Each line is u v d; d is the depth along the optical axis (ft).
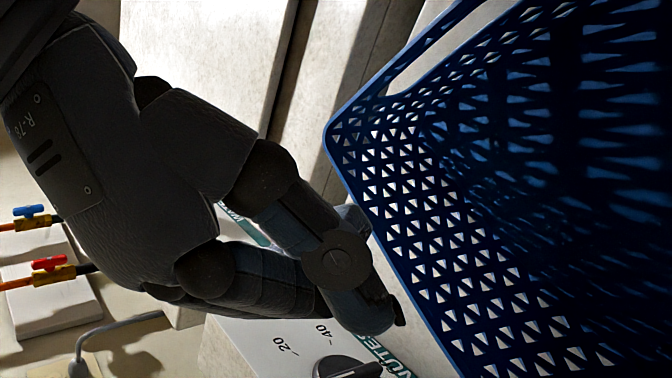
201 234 0.429
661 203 1.162
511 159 1.318
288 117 2.078
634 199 1.182
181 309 2.139
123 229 0.452
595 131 1.202
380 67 1.817
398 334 1.734
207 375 1.975
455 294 1.259
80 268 2.875
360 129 1.443
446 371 1.602
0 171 4.318
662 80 1.141
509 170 1.325
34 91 0.449
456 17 1.085
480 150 1.373
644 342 1.229
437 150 1.474
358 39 1.707
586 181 1.222
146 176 0.423
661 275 1.185
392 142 1.474
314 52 1.889
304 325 1.855
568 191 1.246
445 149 1.453
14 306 2.797
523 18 1.161
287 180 0.417
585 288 1.263
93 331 2.345
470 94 1.376
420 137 1.505
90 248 0.517
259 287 0.442
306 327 1.846
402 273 1.255
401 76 1.568
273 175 0.413
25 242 3.326
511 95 1.301
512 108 1.302
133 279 0.492
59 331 2.736
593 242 1.235
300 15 1.930
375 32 1.718
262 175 0.416
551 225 1.279
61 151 0.453
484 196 1.382
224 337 1.794
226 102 2.383
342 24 1.749
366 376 1.588
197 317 2.213
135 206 0.432
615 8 1.175
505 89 1.310
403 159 1.450
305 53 1.934
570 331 1.267
